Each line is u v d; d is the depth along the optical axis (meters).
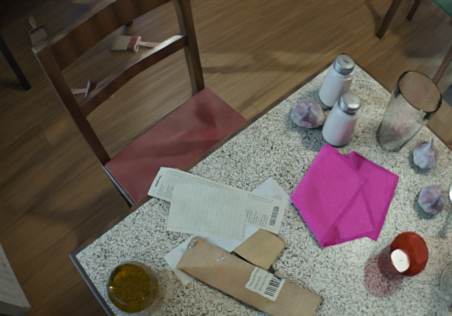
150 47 1.782
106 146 1.513
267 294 0.520
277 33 1.816
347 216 0.581
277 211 0.592
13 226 1.340
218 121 1.009
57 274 1.252
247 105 1.598
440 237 0.557
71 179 1.442
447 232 0.561
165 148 0.972
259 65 1.708
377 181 0.611
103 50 1.788
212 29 1.834
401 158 0.634
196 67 1.002
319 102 0.695
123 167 0.947
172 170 0.627
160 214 0.594
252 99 1.613
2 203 1.389
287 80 1.664
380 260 0.546
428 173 0.618
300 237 0.571
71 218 1.362
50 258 1.281
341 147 0.647
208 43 1.784
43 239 1.318
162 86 1.657
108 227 0.584
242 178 0.622
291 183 0.616
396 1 1.543
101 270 0.548
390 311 0.504
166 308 0.521
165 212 0.595
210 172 0.628
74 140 1.532
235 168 0.631
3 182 1.437
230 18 1.875
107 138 1.532
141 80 1.679
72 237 1.324
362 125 0.669
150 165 0.949
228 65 1.710
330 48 1.767
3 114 1.618
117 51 1.779
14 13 2.028
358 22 1.875
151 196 0.610
